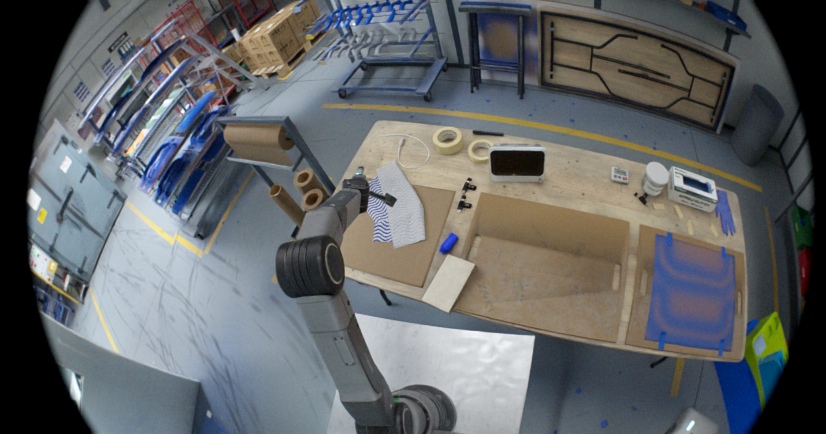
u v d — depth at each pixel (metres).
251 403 1.629
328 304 0.414
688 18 1.374
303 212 1.894
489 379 0.842
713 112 1.733
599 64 2.102
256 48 3.457
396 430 0.490
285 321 1.911
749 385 0.728
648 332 0.785
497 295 0.990
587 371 1.379
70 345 0.729
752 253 1.306
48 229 1.951
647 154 1.956
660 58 1.757
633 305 0.848
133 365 1.187
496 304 0.976
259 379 1.717
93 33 2.542
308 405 1.585
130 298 2.378
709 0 1.116
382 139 1.480
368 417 0.474
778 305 1.016
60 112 2.429
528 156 1.093
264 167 2.764
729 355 0.613
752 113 1.342
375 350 0.962
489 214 1.148
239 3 5.806
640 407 1.165
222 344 1.898
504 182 1.214
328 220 0.475
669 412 1.075
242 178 2.775
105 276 2.737
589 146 2.107
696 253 0.852
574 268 0.971
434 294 1.025
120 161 4.067
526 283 0.987
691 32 1.451
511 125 2.358
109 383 0.948
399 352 0.944
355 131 2.699
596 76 2.196
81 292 2.603
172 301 2.209
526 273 1.005
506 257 1.050
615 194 1.076
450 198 1.229
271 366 1.756
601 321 0.857
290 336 1.848
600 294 0.902
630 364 1.319
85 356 0.801
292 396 1.628
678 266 0.856
